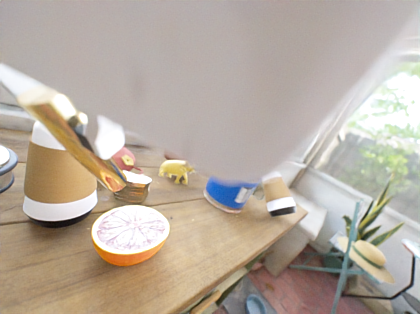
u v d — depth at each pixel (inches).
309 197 69.11
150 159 14.65
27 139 9.73
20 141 9.26
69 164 5.13
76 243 5.59
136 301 4.79
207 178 15.94
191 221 9.33
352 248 41.41
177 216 9.24
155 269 5.98
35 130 4.54
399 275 46.49
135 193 8.56
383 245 50.01
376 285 50.44
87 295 4.41
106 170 4.10
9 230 4.95
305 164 67.84
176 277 6.02
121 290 4.89
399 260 46.81
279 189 13.17
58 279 4.43
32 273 4.27
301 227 39.02
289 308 36.81
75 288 4.43
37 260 4.60
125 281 5.18
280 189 13.15
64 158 4.96
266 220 12.93
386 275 35.60
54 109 2.47
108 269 5.29
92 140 2.75
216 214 10.98
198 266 6.84
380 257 36.48
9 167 5.86
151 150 16.54
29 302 3.73
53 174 4.92
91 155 3.51
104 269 5.23
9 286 3.81
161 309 4.87
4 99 10.37
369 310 45.10
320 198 65.77
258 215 13.18
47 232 5.46
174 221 8.78
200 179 15.08
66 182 5.24
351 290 49.35
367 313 43.74
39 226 5.51
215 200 11.68
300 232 39.56
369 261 37.14
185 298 5.45
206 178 15.84
